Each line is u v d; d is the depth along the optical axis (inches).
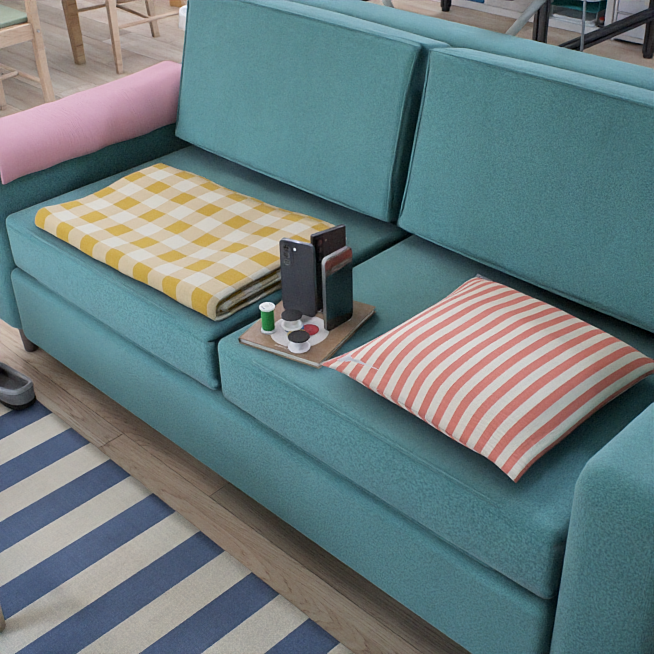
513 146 72.21
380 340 64.49
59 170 91.52
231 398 72.18
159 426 81.67
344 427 63.05
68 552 76.79
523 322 63.86
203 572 74.72
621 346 63.01
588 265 69.89
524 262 73.37
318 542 70.77
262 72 88.81
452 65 74.43
